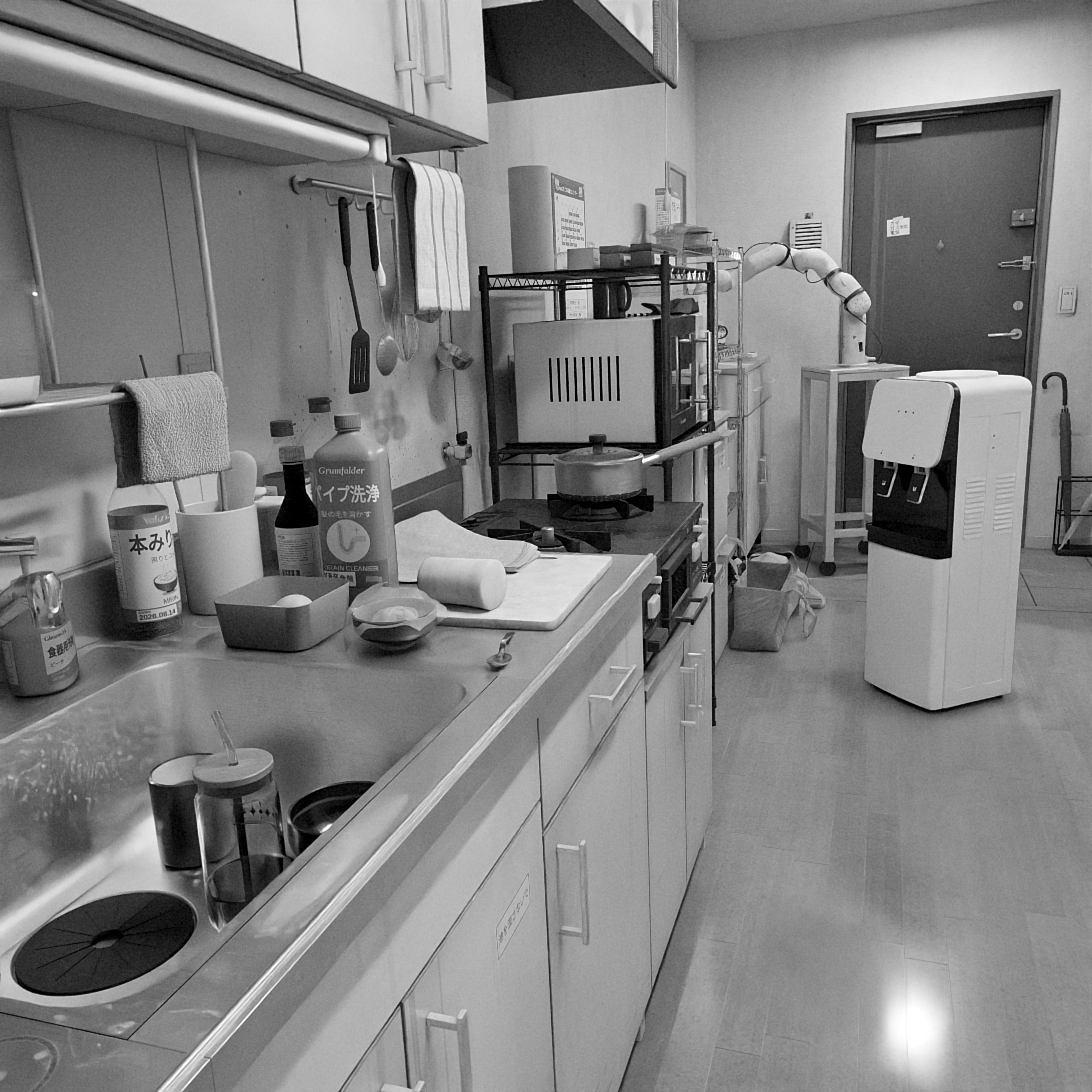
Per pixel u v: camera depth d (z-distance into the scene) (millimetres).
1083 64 4303
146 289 1305
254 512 1314
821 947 1935
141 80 824
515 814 1017
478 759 856
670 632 1767
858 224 4861
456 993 886
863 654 3493
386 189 1910
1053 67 4339
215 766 905
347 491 1266
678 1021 1754
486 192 2389
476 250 2343
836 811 2439
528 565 1434
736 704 3108
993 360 4814
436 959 842
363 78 1098
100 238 1228
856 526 5199
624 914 1487
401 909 776
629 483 1962
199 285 1404
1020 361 4779
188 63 865
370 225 1718
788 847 2289
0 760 940
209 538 1275
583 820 1258
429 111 1254
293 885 673
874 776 2607
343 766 1108
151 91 838
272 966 585
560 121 2898
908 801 2473
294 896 660
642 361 2234
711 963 1902
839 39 4568
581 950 1270
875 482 3076
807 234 4767
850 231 4857
